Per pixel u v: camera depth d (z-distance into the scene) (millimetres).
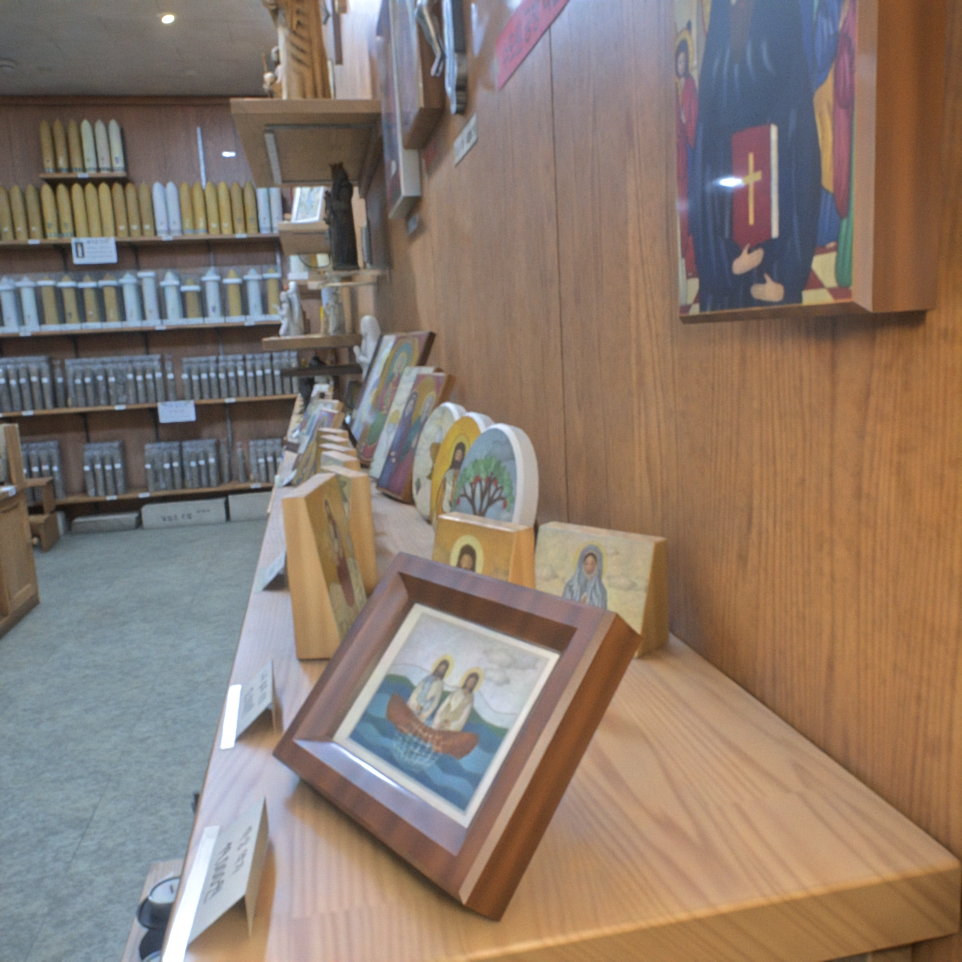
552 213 603
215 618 3602
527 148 653
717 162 275
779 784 295
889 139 205
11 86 5084
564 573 452
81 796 2190
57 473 5434
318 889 251
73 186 5219
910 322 254
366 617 324
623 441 501
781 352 325
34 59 4653
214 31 4388
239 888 234
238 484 5691
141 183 5297
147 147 5472
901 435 262
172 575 4346
